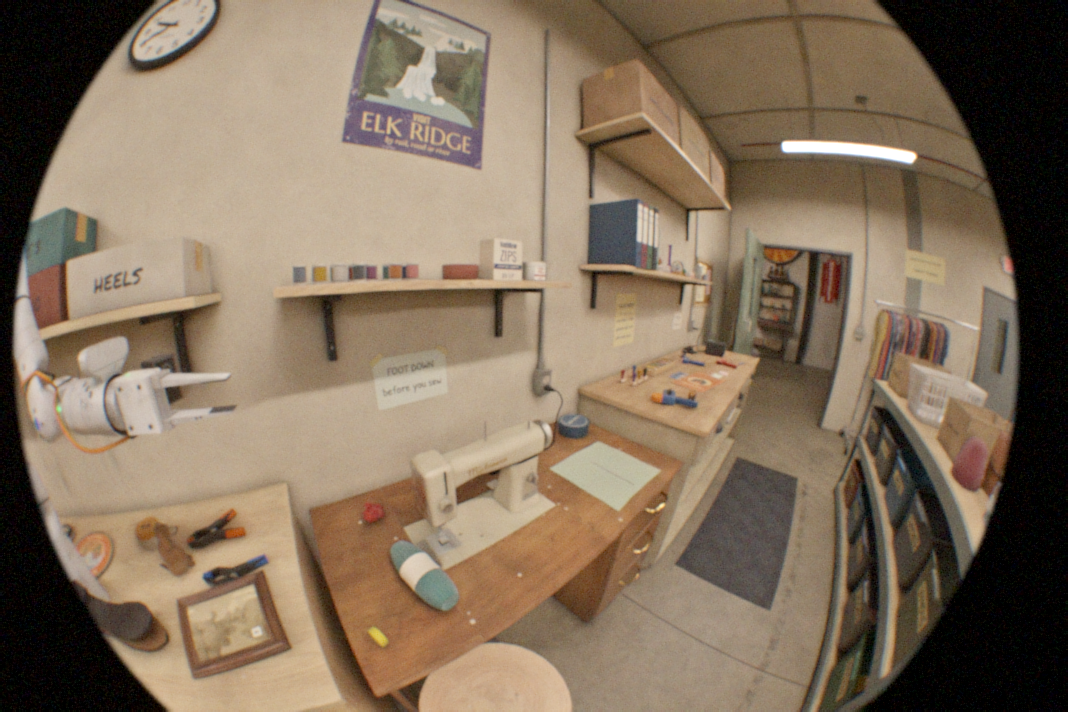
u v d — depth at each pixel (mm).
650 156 1237
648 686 664
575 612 1050
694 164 1328
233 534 433
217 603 260
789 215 2524
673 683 649
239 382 571
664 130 1053
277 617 293
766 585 980
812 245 2389
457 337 976
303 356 675
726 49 1140
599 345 1535
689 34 1116
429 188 802
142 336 380
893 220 1513
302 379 682
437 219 843
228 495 556
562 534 731
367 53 555
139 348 376
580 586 1008
